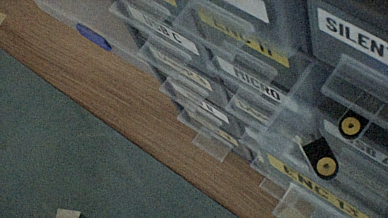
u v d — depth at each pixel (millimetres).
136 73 471
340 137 253
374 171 268
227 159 424
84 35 472
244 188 412
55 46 502
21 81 493
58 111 471
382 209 300
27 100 483
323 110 241
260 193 408
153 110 454
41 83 487
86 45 495
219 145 430
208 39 268
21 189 450
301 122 286
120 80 472
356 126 230
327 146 229
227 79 305
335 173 224
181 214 412
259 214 402
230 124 386
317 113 255
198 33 265
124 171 436
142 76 469
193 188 418
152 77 466
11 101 486
